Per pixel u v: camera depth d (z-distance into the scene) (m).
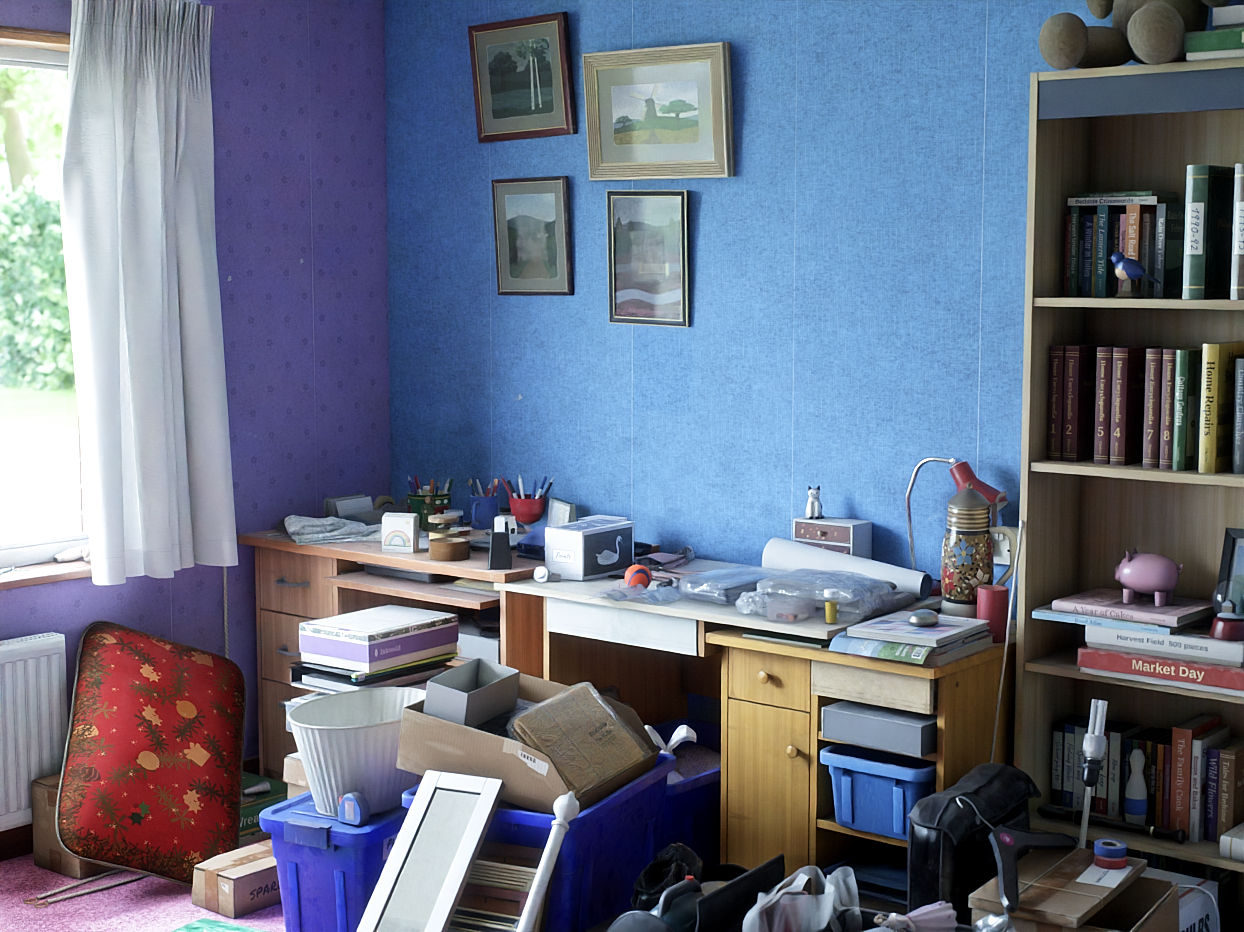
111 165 4.702
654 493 5.039
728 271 4.819
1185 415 3.828
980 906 3.437
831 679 4.021
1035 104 3.922
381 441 5.661
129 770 4.518
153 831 4.460
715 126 4.754
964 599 4.161
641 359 5.029
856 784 4.010
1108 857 3.612
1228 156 3.930
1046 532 4.093
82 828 4.377
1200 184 3.727
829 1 4.556
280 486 5.366
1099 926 3.673
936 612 4.425
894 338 4.518
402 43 5.511
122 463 4.828
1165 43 3.655
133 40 4.709
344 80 5.446
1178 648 3.833
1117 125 4.082
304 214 5.365
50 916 4.331
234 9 5.121
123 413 4.816
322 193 5.411
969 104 4.336
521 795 3.819
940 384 4.447
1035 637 4.087
